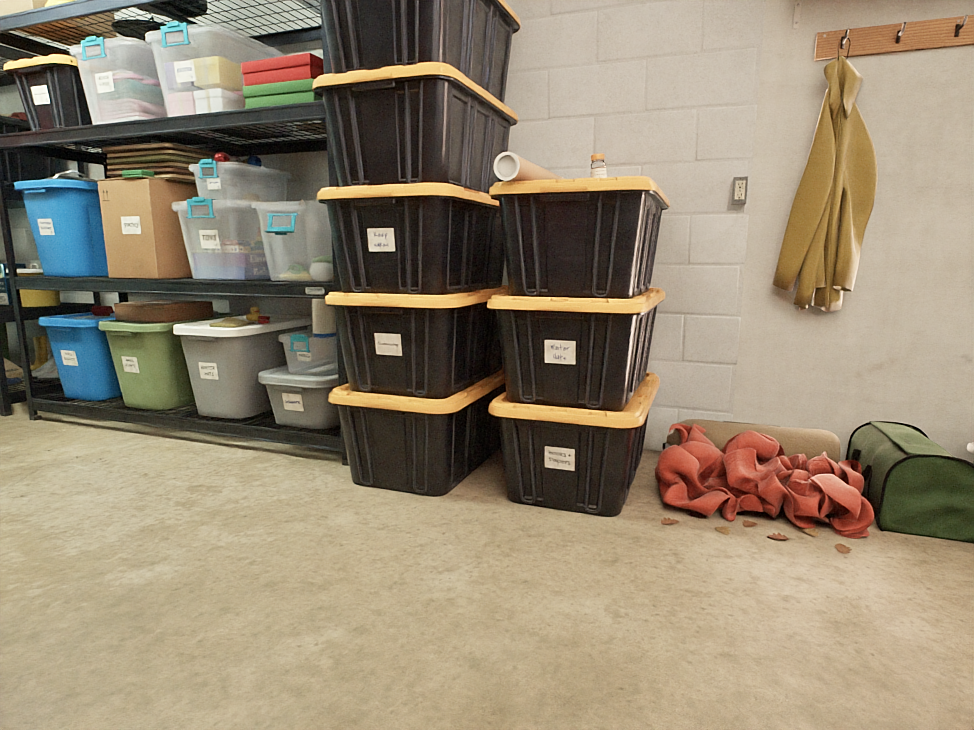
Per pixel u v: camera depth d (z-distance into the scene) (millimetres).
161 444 2732
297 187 3060
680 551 1751
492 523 1932
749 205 2352
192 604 1483
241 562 1686
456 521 1946
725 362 2481
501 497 2139
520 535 1850
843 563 1684
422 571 1639
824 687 1201
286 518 1967
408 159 1939
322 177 2999
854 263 2200
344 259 2079
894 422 2269
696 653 1303
